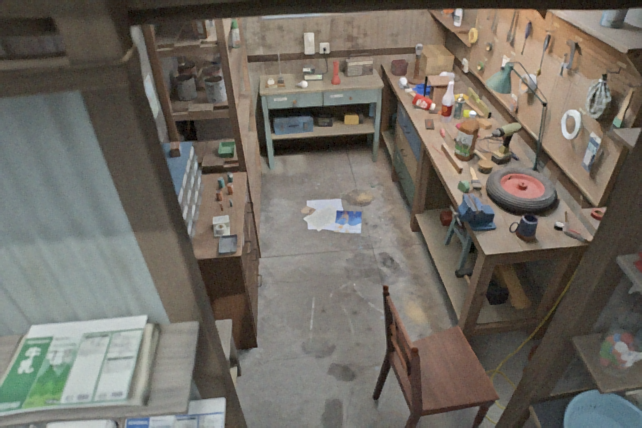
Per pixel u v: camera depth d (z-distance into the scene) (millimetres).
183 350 980
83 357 915
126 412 866
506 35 2794
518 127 2564
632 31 1691
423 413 1933
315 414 2371
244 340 2636
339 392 2467
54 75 636
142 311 1014
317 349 2682
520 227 2151
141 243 870
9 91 642
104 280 946
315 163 4292
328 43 3843
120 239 882
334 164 4274
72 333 970
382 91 4145
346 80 3868
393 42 3923
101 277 938
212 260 2174
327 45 3852
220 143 2870
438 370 2057
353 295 3003
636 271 1015
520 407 1591
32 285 921
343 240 3431
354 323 2825
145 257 896
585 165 2091
